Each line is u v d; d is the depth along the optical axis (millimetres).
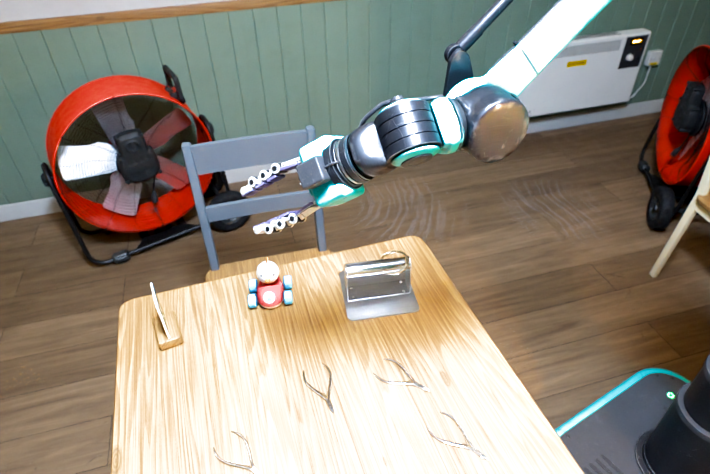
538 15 2745
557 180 2783
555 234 2417
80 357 1903
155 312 1062
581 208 2576
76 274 2266
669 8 2952
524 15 2722
